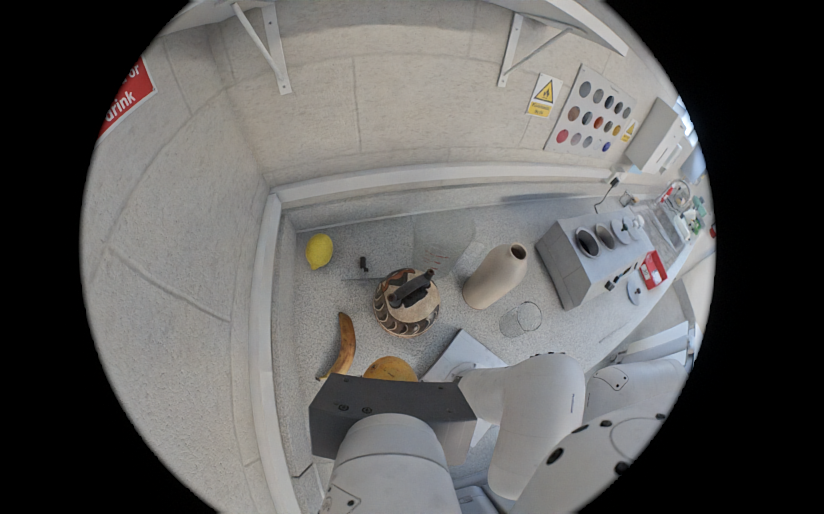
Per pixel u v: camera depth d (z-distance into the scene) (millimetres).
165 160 145
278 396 311
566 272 485
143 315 104
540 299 522
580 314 491
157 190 137
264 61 239
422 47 284
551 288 540
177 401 107
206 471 86
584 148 533
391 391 165
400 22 238
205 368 172
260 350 285
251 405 233
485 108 411
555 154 560
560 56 280
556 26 192
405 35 261
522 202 722
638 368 116
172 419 89
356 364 436
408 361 444
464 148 508
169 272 153
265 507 120
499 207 700
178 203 175
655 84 246
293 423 305
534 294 531
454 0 204
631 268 464
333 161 469
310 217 584
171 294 150
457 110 411
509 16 221
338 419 121
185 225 188
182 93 147
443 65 318
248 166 370
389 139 452
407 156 503
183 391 122
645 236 684
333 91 330
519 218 678
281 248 486
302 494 202
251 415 221
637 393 94
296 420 322
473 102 396
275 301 415
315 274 550
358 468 70
